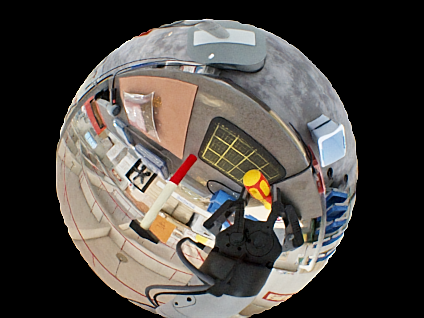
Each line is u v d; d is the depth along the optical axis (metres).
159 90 0.148
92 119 0.430
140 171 0.636
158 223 1.630
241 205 0.117
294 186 0.181
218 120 0.168
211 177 0.379
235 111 0.139
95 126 0.583
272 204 0.103
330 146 0.196
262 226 0.078
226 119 0.160
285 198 0.238
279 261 1.000
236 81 0.471
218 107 0.147
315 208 0.162
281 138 0.127
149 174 0.671
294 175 0.153
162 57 0.345
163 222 1.681
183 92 0.140
